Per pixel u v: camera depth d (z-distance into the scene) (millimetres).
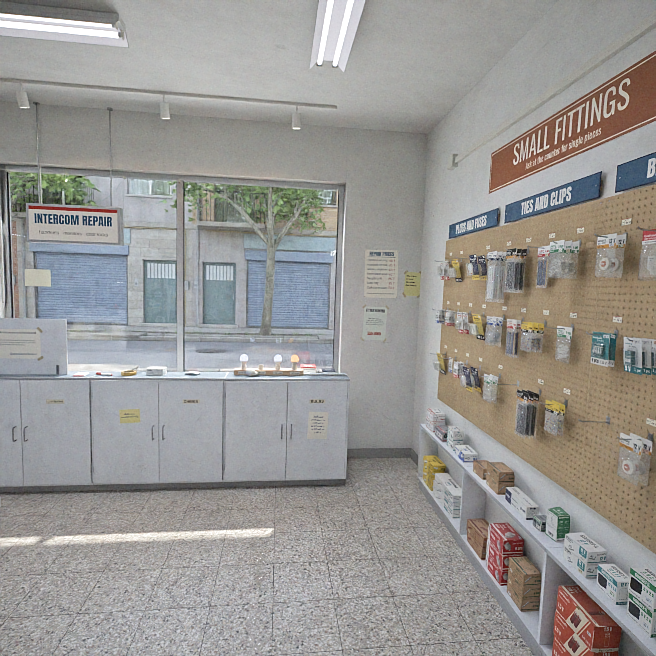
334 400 3237
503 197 2418
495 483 2203
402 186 3721
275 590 2176
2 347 3010
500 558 2121
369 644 1864
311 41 2364
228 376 3192
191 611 2020
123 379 3052
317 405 3225
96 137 3398
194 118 3470
